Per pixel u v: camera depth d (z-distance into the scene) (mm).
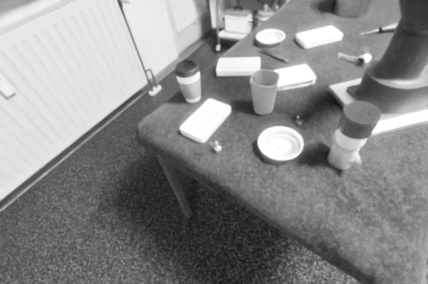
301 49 810
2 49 992
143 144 675
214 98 702
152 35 1745
